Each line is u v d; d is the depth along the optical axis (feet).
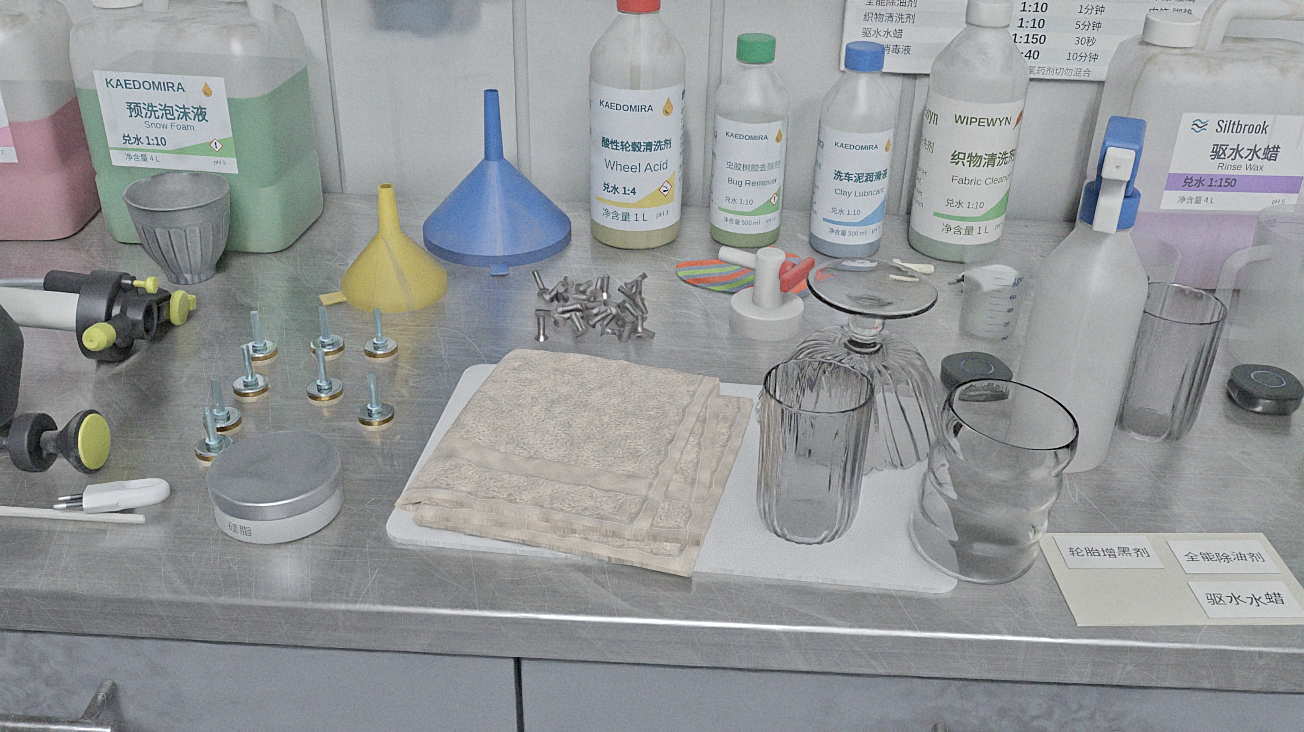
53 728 2.379
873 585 2.338
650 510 2.430
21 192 3.542
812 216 3.675
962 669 2.270
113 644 2.446
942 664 2.266
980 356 3.019
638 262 3.605
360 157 4.037
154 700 2.522
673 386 2.853
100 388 2.911
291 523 2.396
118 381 2.942
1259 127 3.266
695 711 2.465
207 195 3.455
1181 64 3.221
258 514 2.363
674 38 3.480
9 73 3.364
